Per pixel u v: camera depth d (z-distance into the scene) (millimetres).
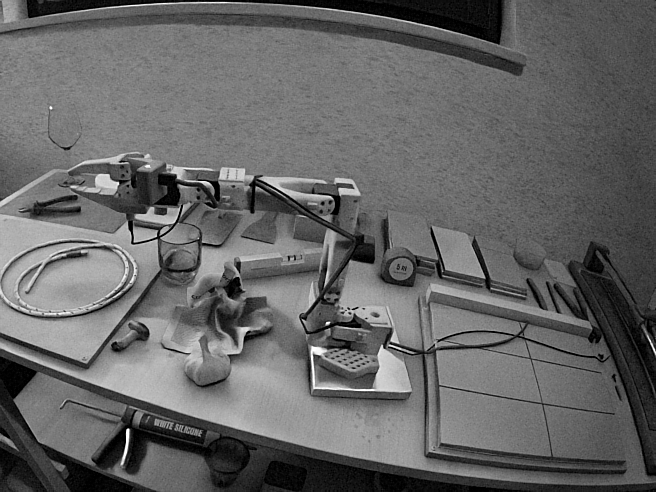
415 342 586
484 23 658
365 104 855
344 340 541
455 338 549
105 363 609
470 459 384
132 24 994
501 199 784
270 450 990
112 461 998
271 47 885
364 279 737
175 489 921
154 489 925
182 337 643
